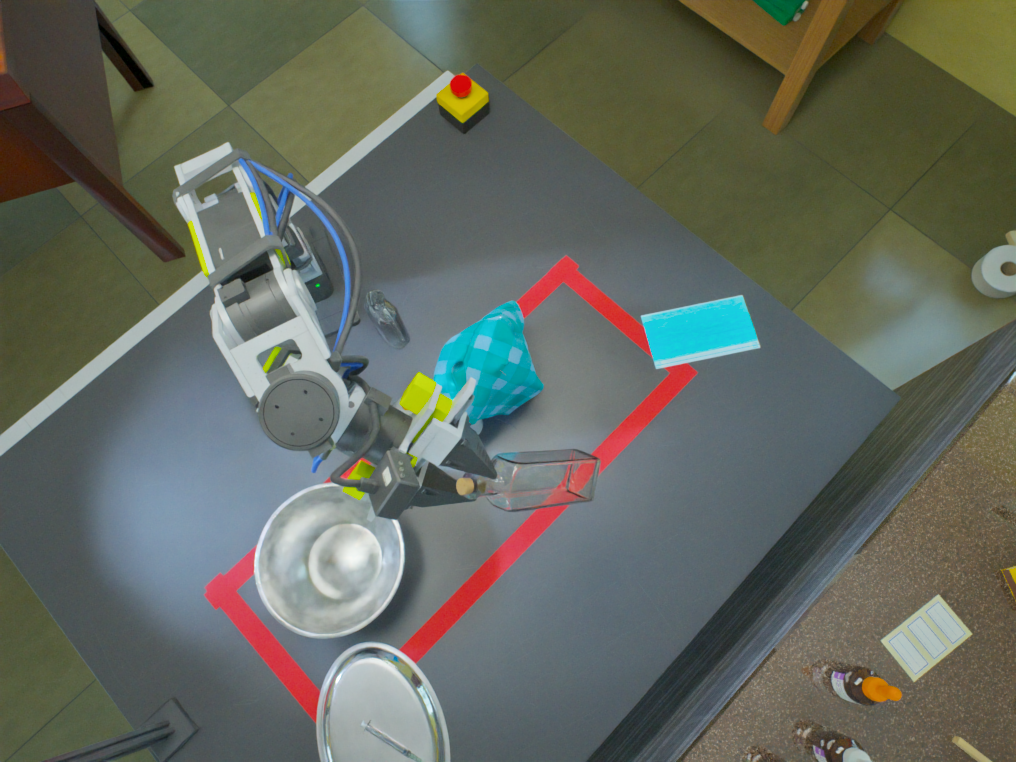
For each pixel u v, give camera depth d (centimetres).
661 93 222.0
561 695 95.2
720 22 202.5
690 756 82.5
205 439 109.0
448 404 62.3
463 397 60.1
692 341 110.6
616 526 102.2
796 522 139.6
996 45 203.6
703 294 113.4
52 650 175.2
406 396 62.4
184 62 233.9
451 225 119.5
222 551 103.3
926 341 191.9
